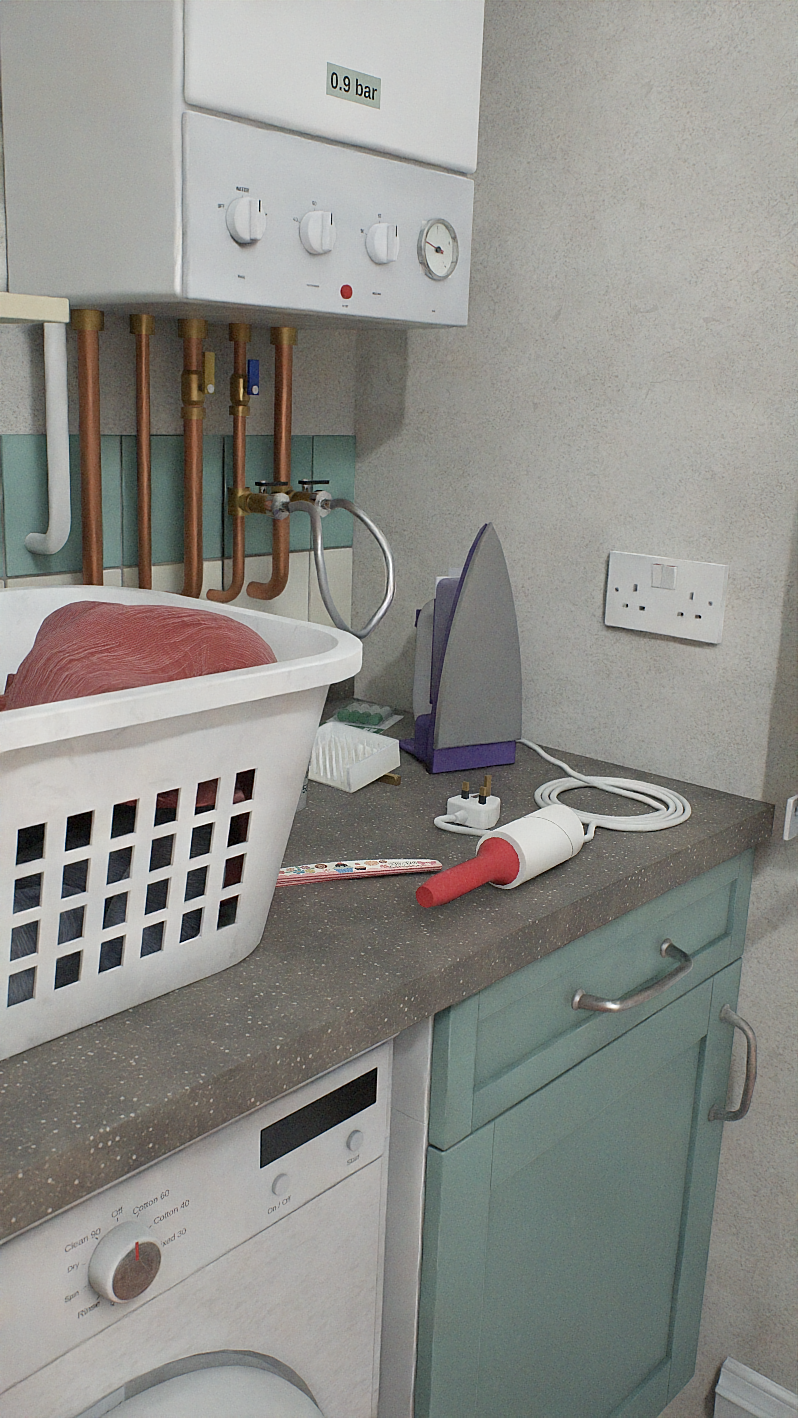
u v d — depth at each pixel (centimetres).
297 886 108.9
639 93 134.6
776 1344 148.2
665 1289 145.5
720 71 128.3
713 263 132.1
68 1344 79.7
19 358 130.9
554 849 111.9
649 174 135.3
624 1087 125.5
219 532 154.8
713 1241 151.9
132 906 82.7
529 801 134.5
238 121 111.0
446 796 135.1
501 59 145.4
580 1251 126.9
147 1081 77.5
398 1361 110.5
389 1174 107.3
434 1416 109.8
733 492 134.7
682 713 143.2
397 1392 111.3
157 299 112.9
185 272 109.4
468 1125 104.7
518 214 147.2
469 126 131.9
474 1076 105.5
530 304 148.1
